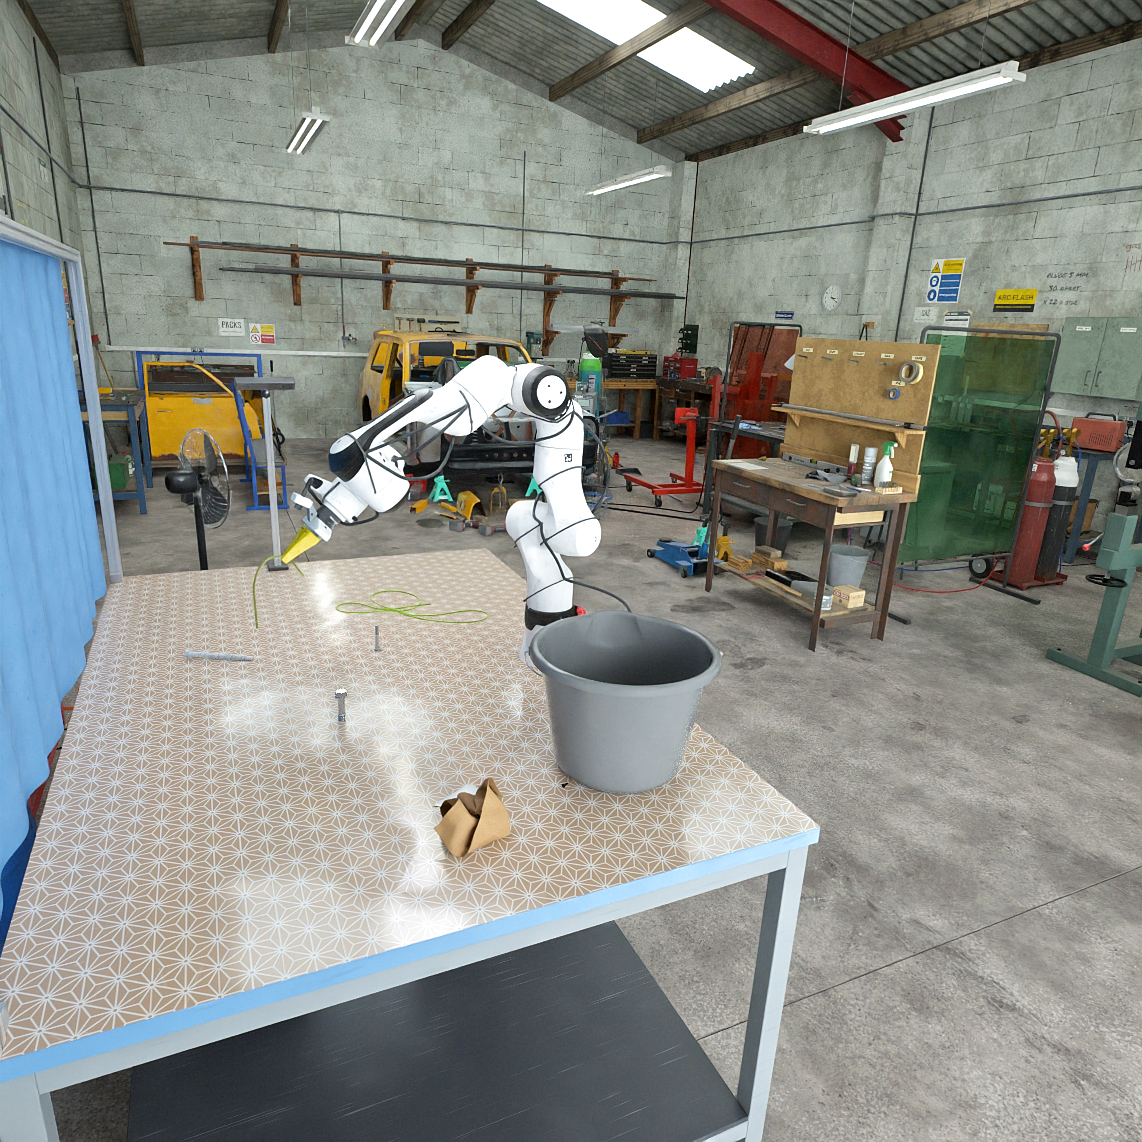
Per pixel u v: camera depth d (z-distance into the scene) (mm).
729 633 4572
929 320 8114
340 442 1557
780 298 10162
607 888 1173
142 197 9212
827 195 9262
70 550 1837
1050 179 6862
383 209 10320
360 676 1813
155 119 9049
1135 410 6394
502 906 1125
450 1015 1710
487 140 10603
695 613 4866
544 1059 1619
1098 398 6649
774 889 1387
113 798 1326
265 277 9982
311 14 8802
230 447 8190
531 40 9540
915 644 4543
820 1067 1895
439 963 1092
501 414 7551
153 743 1497
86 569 2028
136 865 1171
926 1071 1898
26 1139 912
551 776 1452
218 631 2024
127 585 2319
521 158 10853
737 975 2153
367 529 6388
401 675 1828
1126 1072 1921
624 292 11574
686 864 1232
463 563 2679
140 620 2070
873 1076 1878
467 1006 1735
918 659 4333
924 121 7884
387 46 9797
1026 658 4419
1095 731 3618
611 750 1346
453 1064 1599
